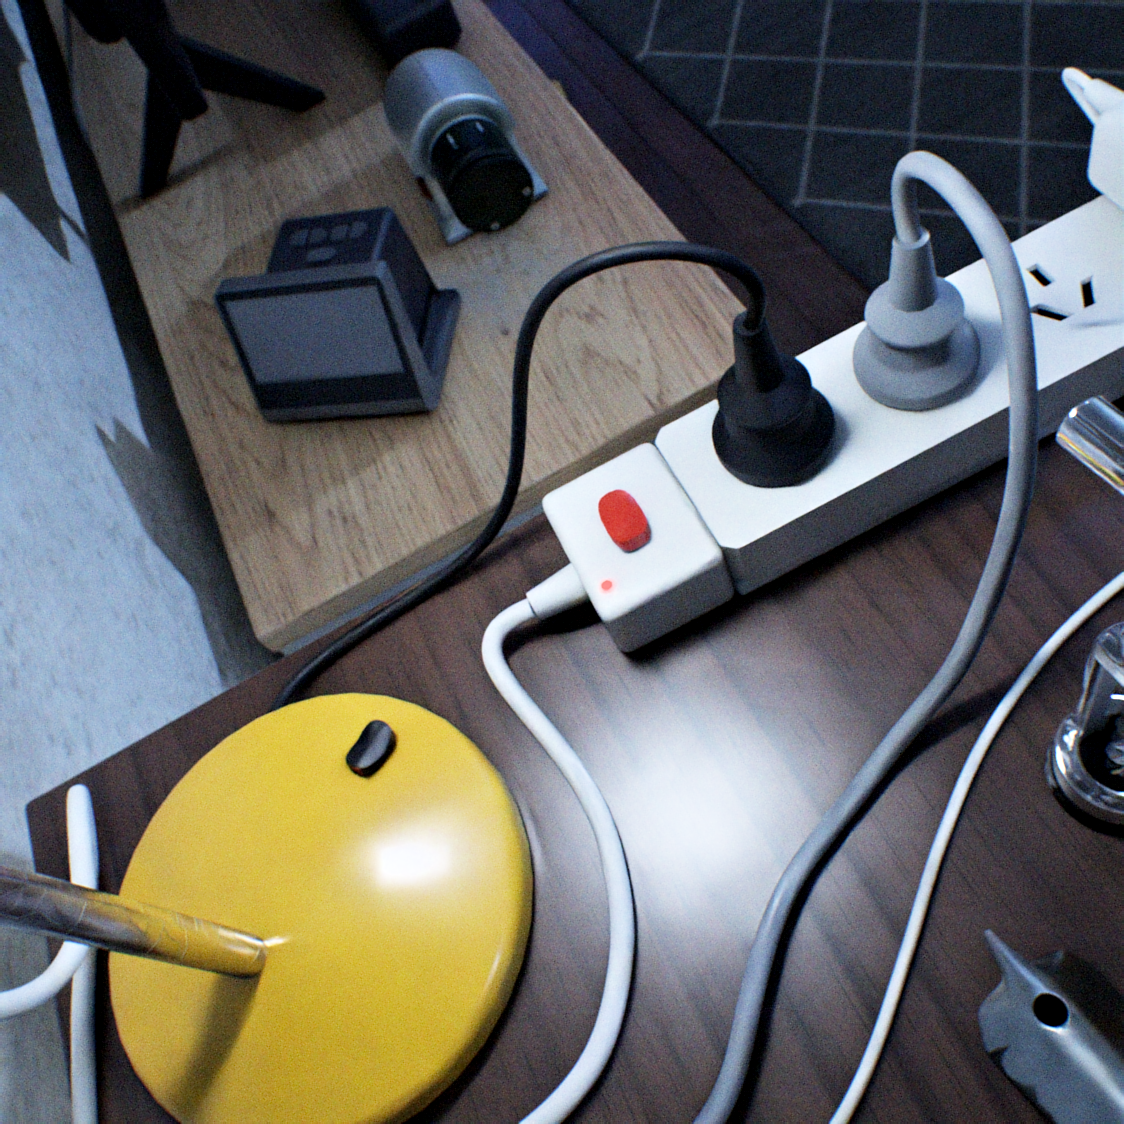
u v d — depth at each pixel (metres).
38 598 0.544
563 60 1.759
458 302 0.809
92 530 0.655
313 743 0.355
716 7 1.710
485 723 0.364
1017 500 0.275
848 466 0.338
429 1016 0.304
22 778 0.448
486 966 0.308
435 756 0.344
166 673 0.643
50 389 0.716
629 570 0.341
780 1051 0.291
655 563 0.339
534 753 0.353
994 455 0.352
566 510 0.359
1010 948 0.276
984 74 1.477
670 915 0.316
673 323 0.749
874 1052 0.282
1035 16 1.506
